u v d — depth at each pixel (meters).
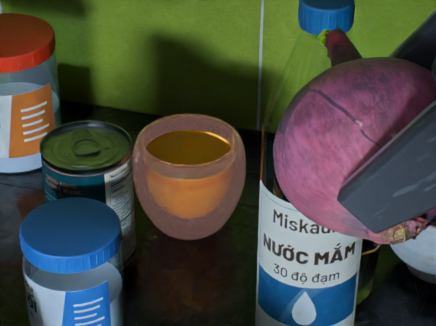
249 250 0.836
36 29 0.898
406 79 0.381
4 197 0.891
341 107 0.378
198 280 0.805
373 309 0.780
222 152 0.833
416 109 0.374
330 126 0.377
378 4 0.884
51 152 0.772
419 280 0.808
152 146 0.839
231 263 0.822
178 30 0.949
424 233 0.757
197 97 0.982
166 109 0.999
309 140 0.381
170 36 0.954
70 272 0.692
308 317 0.681
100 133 0.793
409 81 0.380
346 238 0.653
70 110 1.010
